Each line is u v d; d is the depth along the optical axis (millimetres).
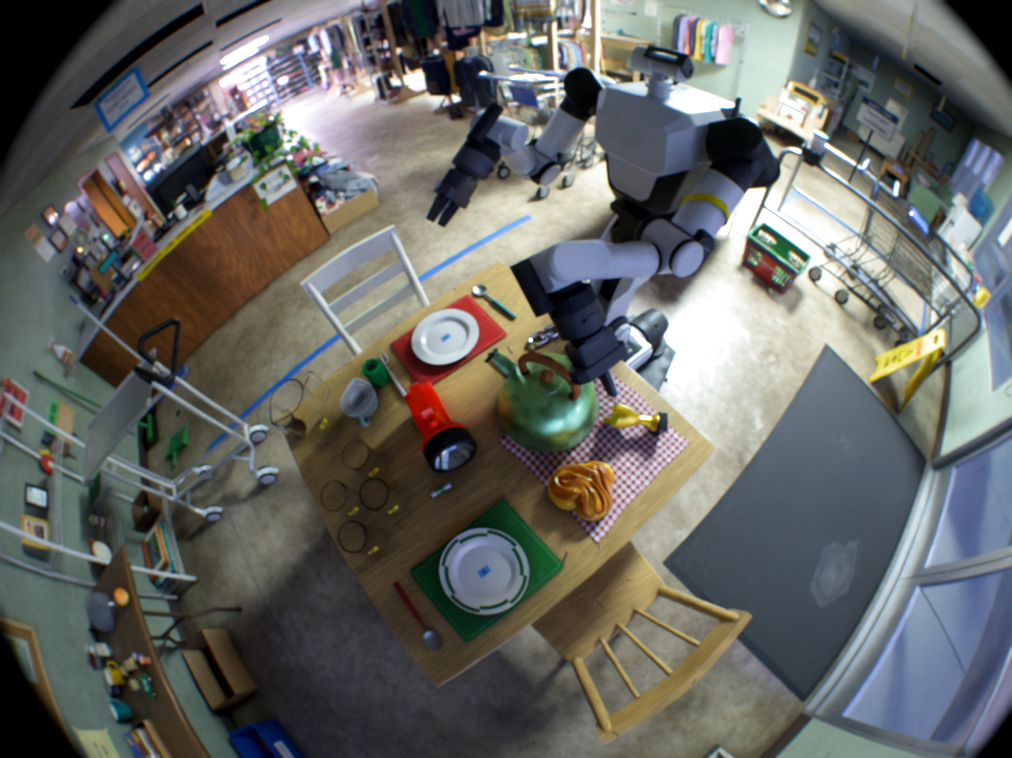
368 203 2610
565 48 2952
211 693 920
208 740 669
